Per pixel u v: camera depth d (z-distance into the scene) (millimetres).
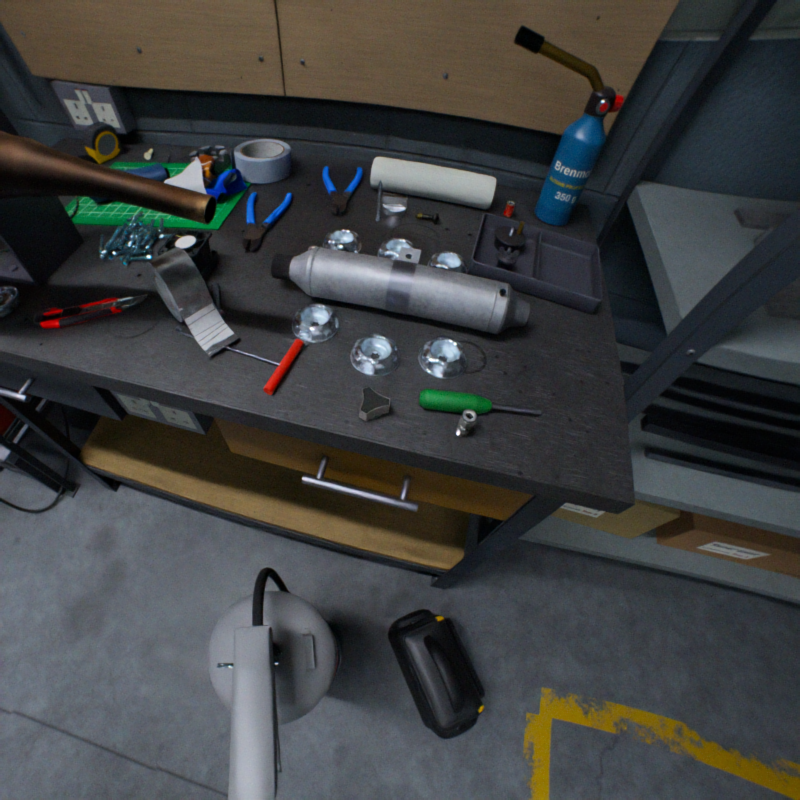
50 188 320
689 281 491
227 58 643
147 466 1132
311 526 1054
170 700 1001
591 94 509
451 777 917
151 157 797
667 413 836
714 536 954
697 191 628
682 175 635
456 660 916
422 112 676
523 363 494
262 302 543
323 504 1086
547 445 434
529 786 905
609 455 428
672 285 485
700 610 1121
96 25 651
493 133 673
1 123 463
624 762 930
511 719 985
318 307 515
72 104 771
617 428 447
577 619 1119
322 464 529
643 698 1002
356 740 964
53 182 314
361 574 1201
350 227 637
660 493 751
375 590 1176
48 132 885
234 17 592
